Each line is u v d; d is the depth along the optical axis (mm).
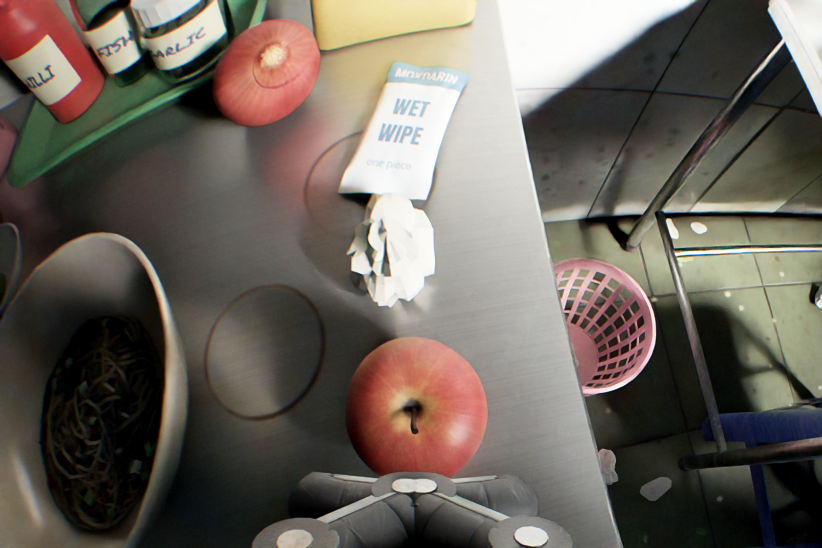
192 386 187
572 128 641
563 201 865
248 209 198
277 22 139
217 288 192
